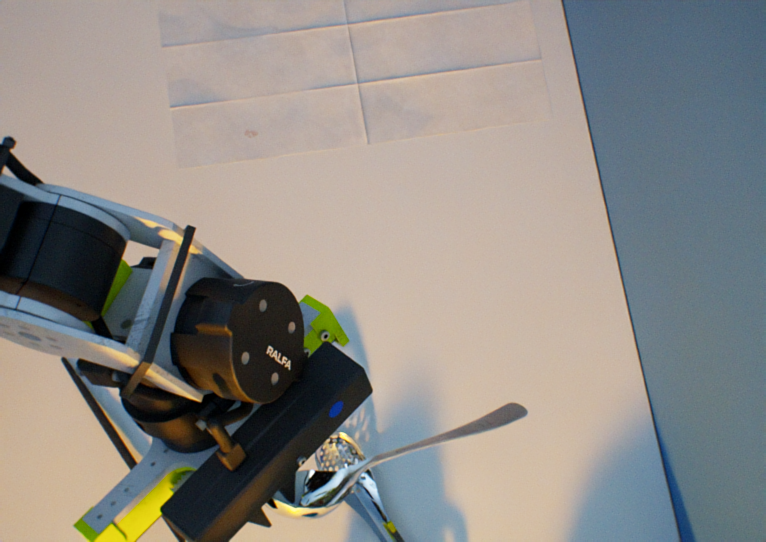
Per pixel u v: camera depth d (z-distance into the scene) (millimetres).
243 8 1268
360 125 1239
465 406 1171
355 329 1187
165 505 800
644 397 1178
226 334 767
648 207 1101
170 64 1250
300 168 1227
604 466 1160
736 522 1002
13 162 761
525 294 1200
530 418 1170
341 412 826
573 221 1220
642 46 1060
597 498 1153
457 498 1149
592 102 1224
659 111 1040
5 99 1237
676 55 985
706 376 1019
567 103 1251
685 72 971
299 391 820
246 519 811
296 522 1140
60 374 1169
